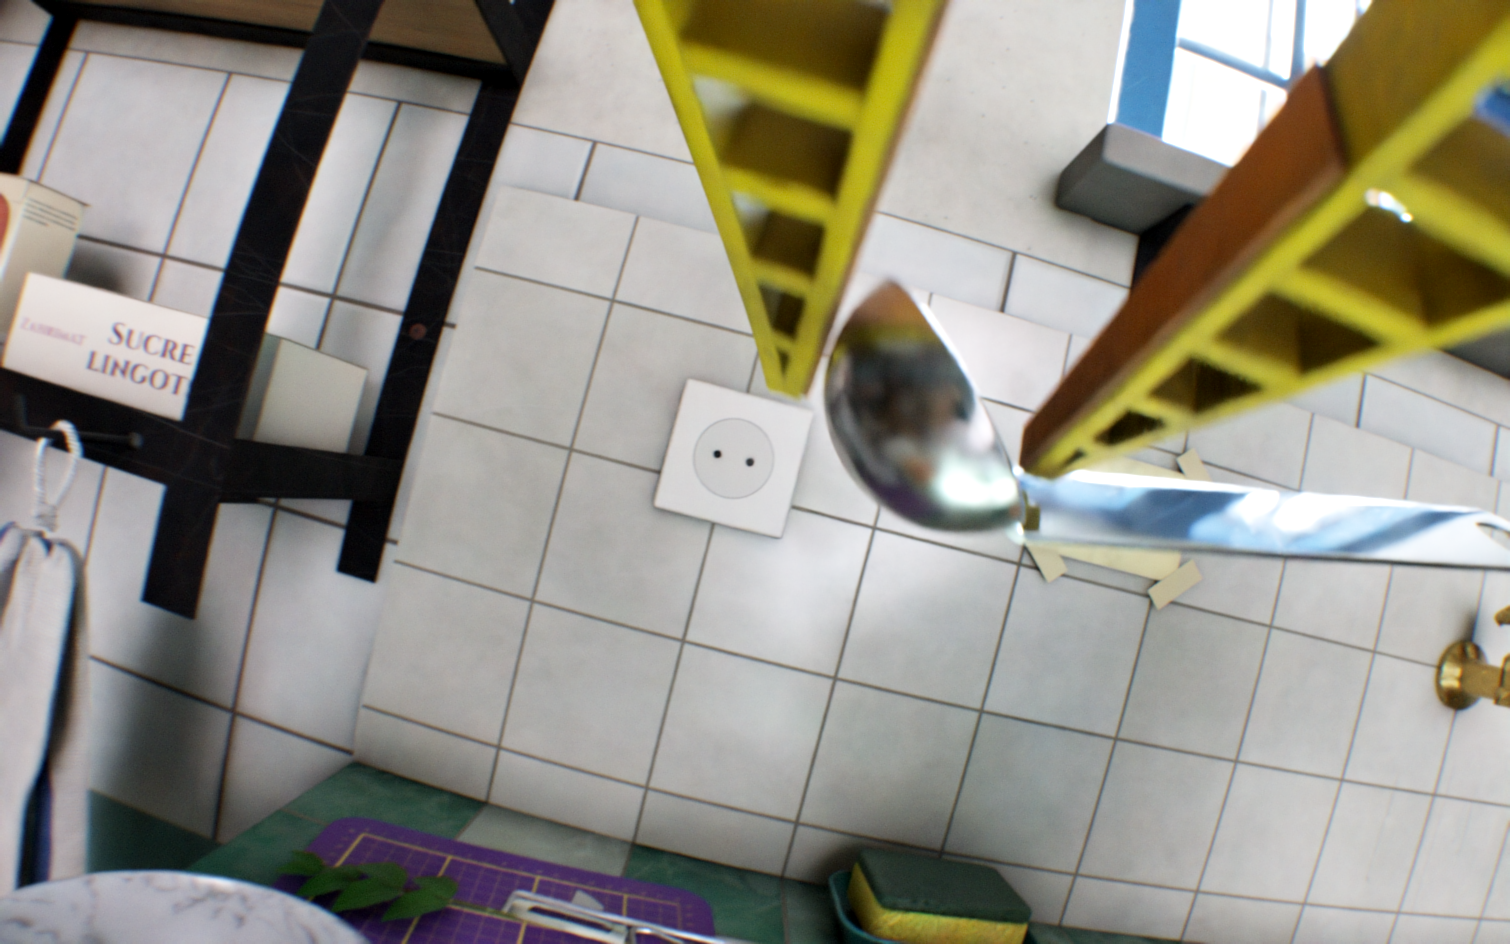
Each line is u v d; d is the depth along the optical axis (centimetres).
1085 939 49.4
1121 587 52.1
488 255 50.5
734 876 48.5
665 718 49.9
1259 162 5.6
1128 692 51.8
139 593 49.1
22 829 25.0
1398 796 52.8
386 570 50.4
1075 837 51.2
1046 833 51.1
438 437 49.8
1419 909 52.6
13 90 49.8
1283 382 6.6
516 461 50.1
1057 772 51.3
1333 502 12.8
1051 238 54.1
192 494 31.3
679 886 45.2
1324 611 53.0
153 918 20.8
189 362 35.6
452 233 51.1
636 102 52.7
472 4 42.2
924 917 41.0
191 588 31.1
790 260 7.4
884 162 5.8
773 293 8.2
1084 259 54.1
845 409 7.7
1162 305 6.8
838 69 5.4
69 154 50.0
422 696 49.0
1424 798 52.9
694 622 50.3
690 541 50.5
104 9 47.8
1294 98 5.2
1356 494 53.5
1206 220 6.3
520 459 50.1
